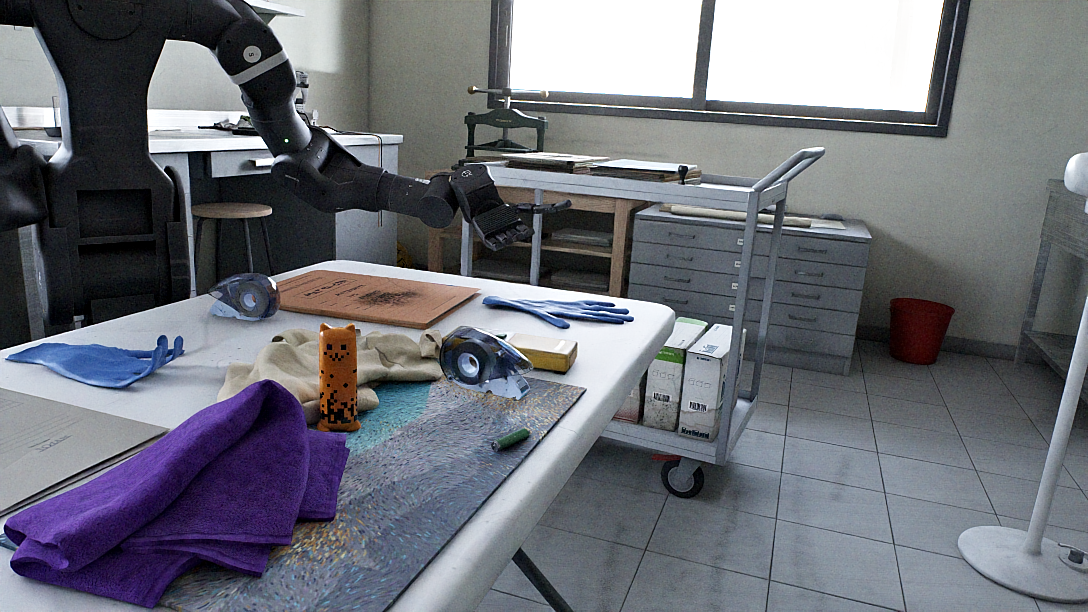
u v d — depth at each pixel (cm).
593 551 183.3
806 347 325.8
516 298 124.8
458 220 448.8
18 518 47.9
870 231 372.2
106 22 109.8
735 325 190.4
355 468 62.9
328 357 67.4
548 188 205.6
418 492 59.6
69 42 108.4
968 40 339.9
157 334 95.3
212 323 101.3
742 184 230.7
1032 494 225.7
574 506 203.9
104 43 111.3
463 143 436.7
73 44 108.8
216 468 53.6
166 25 115.8
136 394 76.2
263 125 138.5
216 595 45.8
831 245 313.1
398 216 462.2
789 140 375.8
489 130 429.4
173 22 116.8
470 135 398.0
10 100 249.9
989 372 342.8
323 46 403.7
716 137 387.6
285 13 335.4
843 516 206.7
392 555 51.1
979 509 214.7
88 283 120.1
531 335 95.5
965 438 265.3
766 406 285.1
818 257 315.9
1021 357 344.4
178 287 128.4
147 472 52.3
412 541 52.9
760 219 332.2
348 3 419.1
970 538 195.1
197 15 118.2
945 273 364.6
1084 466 247.4
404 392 80.2
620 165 209.1
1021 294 355.2
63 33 107.6
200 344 92.6
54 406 70.8
